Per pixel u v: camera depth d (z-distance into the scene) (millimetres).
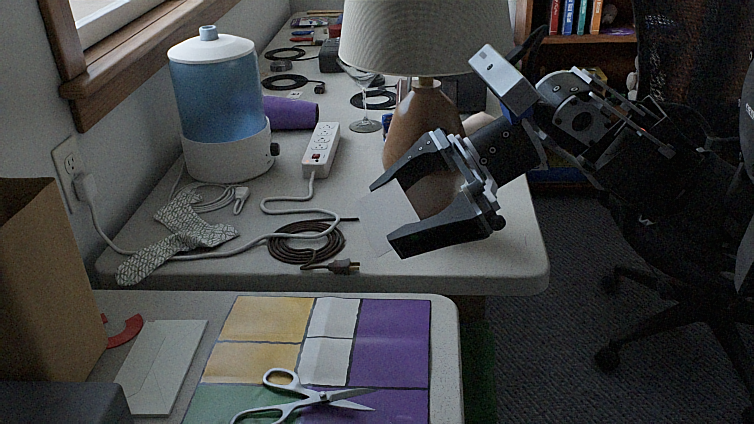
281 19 2511
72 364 810
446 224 538
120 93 1195
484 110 1583
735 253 581
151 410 788
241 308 960
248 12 2065
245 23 2033
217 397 807
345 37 950
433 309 942
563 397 1764
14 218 697
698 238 586
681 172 580
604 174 573
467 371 1574
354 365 844
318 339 887
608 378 1818
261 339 895
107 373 853
